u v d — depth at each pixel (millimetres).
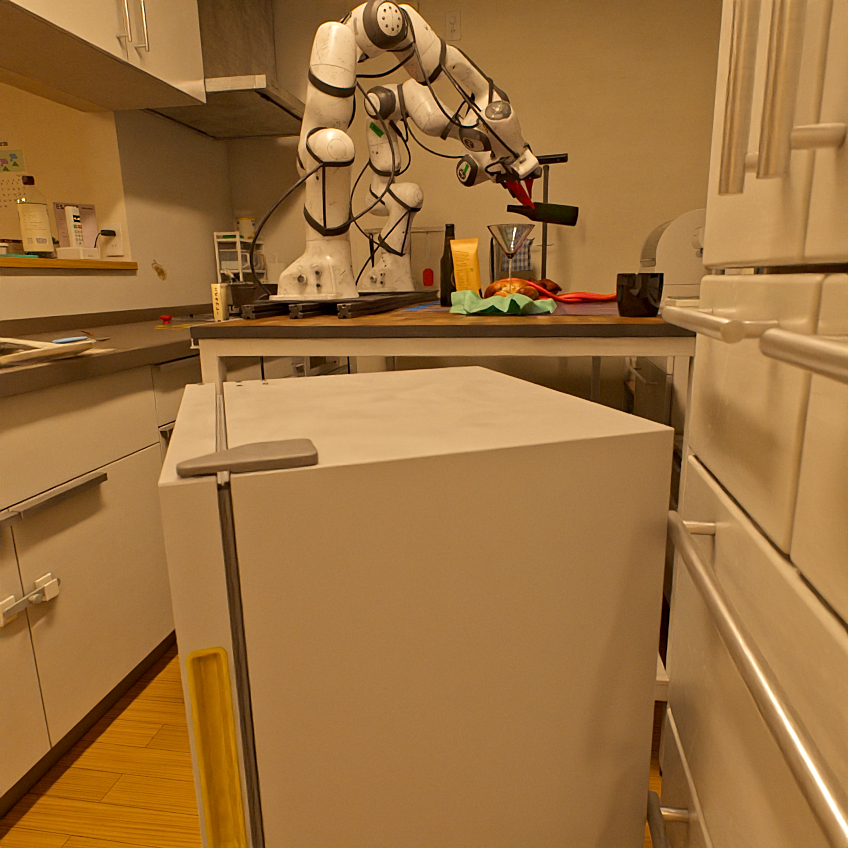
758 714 490
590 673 623
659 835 664
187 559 474
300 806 550
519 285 1705
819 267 548
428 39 1570
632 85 2819
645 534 607
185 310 2808
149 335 1833
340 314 1351
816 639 394
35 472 1191
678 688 753
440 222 3090
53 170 3356
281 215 3208
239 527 481
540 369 3174
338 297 1545
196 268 2910
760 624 490
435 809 598
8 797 1225
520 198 1940
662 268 2500
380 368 3309
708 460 645
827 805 287
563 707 621
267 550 492
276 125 2765
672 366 1911
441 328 1122
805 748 320
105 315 2287
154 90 2088
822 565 388
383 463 507
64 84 2009
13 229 3471
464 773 600
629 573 611
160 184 2619
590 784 655
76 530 1302
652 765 1314
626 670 637
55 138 3314
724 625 439
